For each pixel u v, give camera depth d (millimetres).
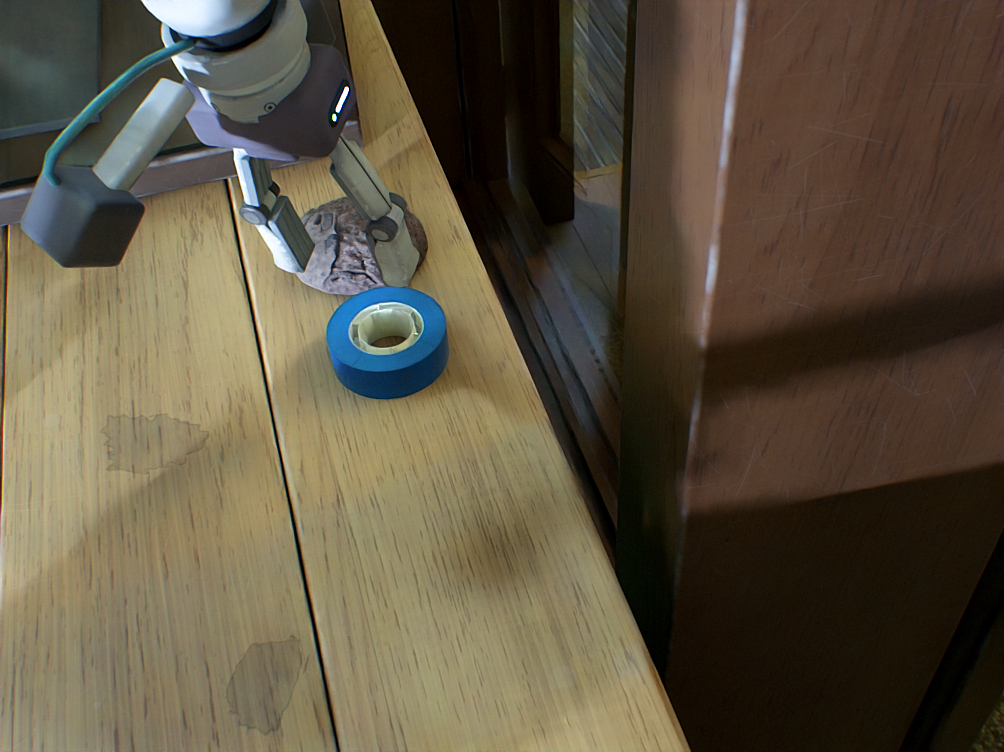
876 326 422
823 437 465
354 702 424
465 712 419
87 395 540
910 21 325
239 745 414
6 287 602
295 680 431
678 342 425
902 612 608
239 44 393
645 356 473
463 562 464
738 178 348
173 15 342
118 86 335
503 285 1739
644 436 505
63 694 432
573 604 448
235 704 426
